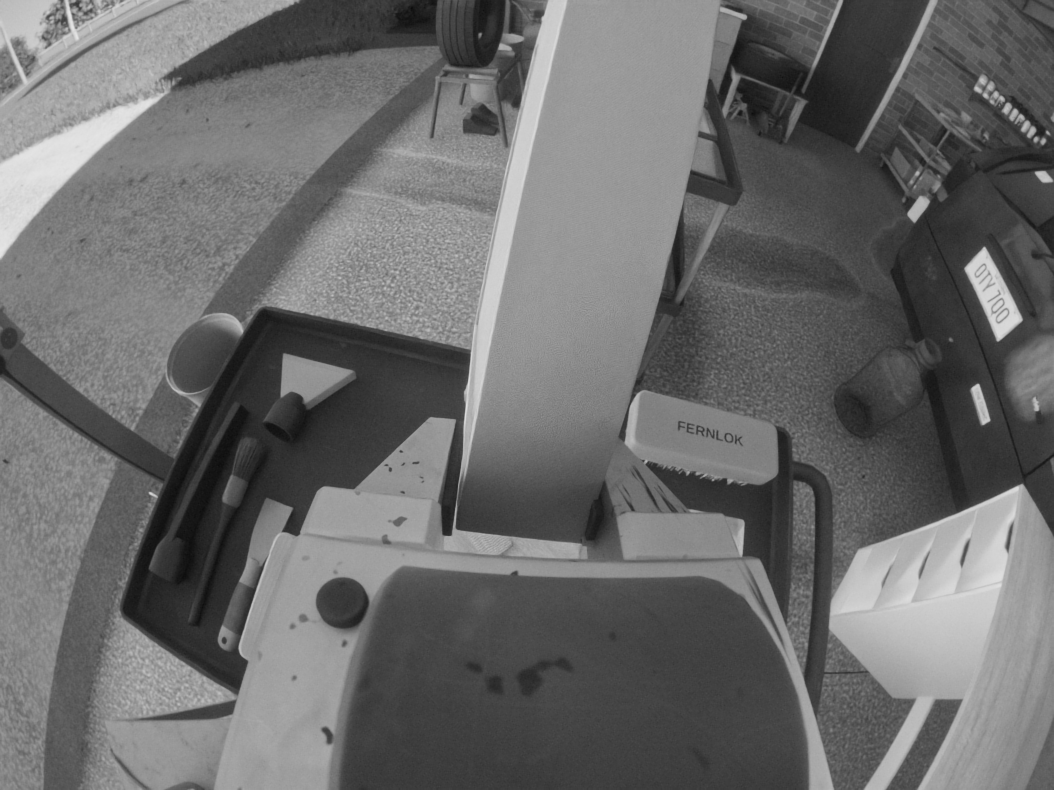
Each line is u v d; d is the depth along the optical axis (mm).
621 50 57
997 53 1373
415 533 64
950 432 1126
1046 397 685
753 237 2052
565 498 87
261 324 536
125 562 1088
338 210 1951
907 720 820
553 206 67
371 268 1762
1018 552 532
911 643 823
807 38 2338
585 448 83
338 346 538
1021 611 464
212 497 429
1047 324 685
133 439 882
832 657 1091
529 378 77
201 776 384
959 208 1114
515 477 84
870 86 2446
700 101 61
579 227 68
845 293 1927
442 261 1796
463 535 433
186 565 378
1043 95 1299
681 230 1222
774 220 2161
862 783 832
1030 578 498
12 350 445
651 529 70
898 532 1308
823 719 984
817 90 2734
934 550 848
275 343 535
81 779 611
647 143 64
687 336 1682
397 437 484
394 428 489
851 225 2283
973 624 603
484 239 1875
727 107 2704
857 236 2228
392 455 86
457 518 87
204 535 407
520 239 68
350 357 531
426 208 1969
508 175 248
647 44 57
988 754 319
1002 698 376
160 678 924
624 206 67
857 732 941
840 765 887
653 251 70
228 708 731
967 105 1987
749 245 2013
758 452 436
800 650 1111
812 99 2835
